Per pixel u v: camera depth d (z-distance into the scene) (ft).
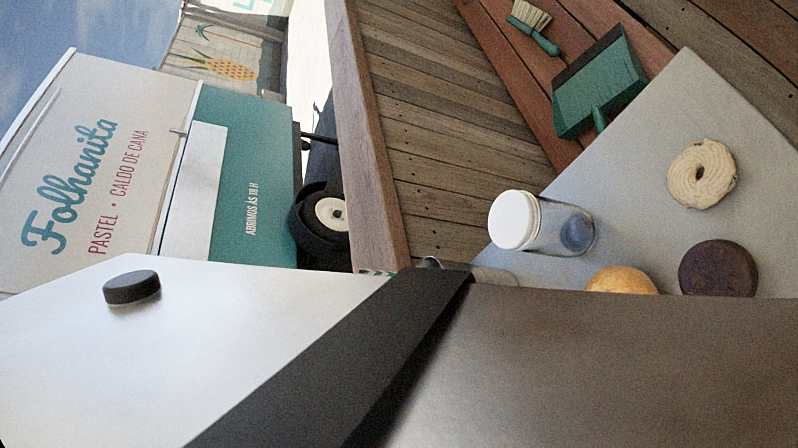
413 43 4.249
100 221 7.913
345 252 12.228
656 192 1.229
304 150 18.689
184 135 10.774
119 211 8.283
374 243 2.288
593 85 3.290
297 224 9.821
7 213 6.967
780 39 3.155
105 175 8.697
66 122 9.110
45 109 8.965
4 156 7.757
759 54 3.373
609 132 1.422
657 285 1.174
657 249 1.195
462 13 5.451
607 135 1.428
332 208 10.593
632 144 1.332
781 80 3.137
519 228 1.252
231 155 11.129
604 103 2.997
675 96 1.214
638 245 1.254
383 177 2.432
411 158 2.823
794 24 3.030
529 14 3.973
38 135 8.471
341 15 3.984
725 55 3.632
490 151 3.446
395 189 2.415
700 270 1.011
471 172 3.076
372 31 3.960
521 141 3.883
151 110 10.760
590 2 3.453
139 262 0.175
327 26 4.488
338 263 12.620
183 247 8.442
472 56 4.860
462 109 3.729
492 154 3.427
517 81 4.193
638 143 1.312
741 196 1.001
